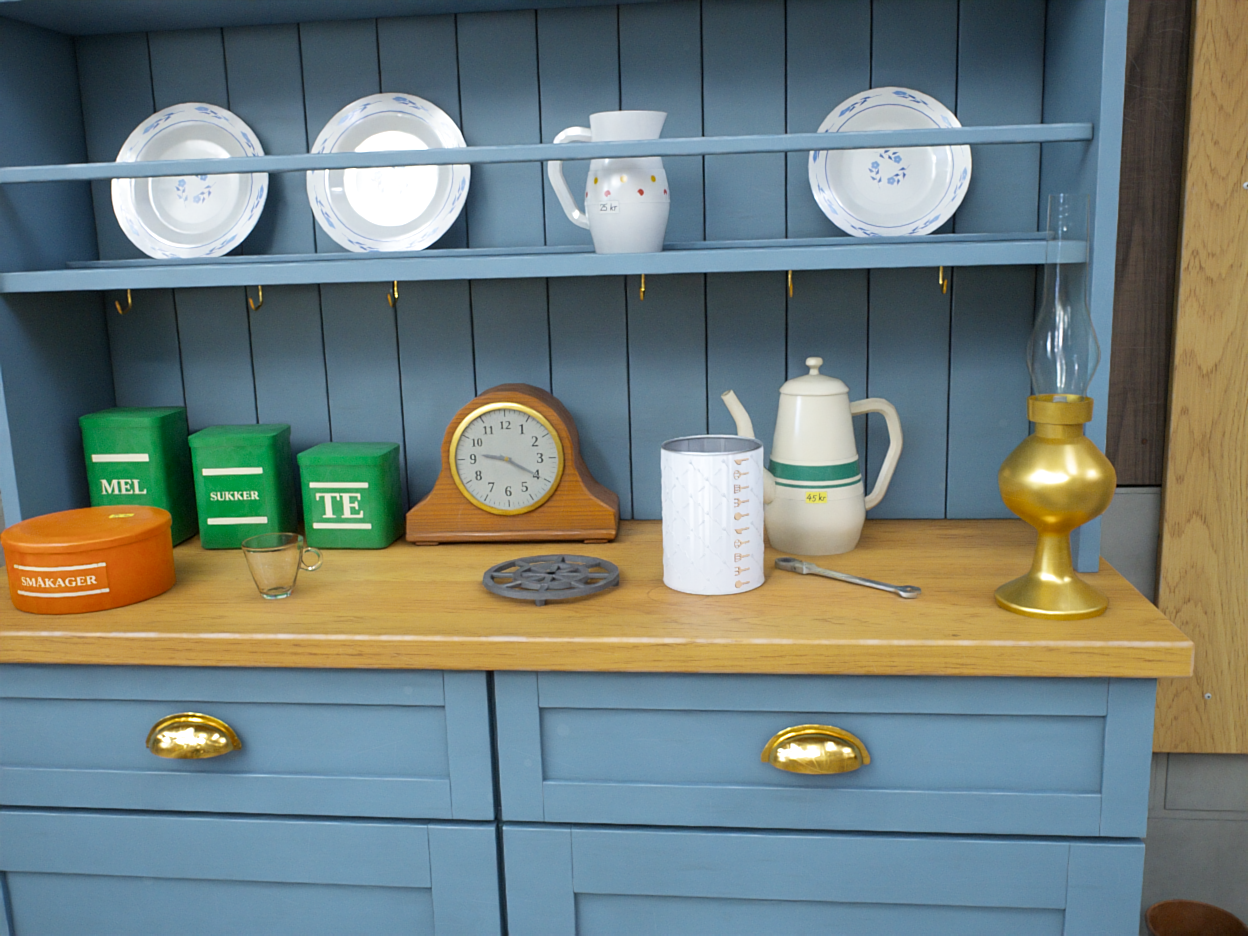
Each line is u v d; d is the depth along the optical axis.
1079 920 1.121
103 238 1.532
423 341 1.512
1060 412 1.080
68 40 1.472
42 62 1.418
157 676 1.181
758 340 1.463
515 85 1.432
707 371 1.499
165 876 1.228
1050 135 1.173
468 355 1.509
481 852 1.179
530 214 1.463
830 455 1.320
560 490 1.412
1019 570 1.258
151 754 1.209
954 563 1.292
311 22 1.445
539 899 1.183
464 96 1.442
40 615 1.210
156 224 1.481
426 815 1.178
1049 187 1.346
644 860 1.161
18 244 1.370
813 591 1.209
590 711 1.143
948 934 1.149
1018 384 1.438
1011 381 1.438
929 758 1.113
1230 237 1.373
